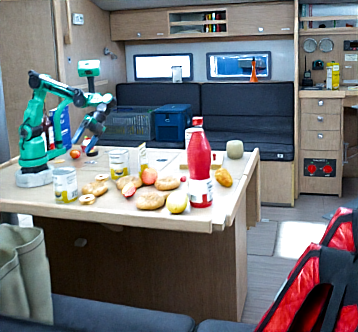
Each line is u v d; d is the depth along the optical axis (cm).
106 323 101.9
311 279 73.5
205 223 105.2
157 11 336.1
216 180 134.6
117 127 311.4
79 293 172.0
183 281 157.9
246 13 318.1
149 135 306.0
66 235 168.7
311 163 291.3
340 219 78.6
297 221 254.6
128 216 110.7
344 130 328.3
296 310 72.9
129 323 101.8
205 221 105.1
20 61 269.6
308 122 287.5
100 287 168.6
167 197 122.7
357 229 72.7
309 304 74.8
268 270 199.7
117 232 161.9
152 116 310.8
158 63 370.2
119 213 111.4
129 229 160.2
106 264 165.9
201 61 362.2
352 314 59.2
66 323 102.1
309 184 294.4
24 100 273.7
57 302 111.0
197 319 159.1
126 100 355.6
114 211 112.1
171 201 111.8
